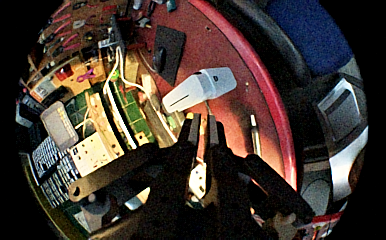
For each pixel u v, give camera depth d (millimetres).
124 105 981
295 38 199
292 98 625
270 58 621
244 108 236
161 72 416
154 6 234
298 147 633
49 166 289
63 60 292
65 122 320
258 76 177
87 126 735
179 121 421
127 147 918
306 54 199
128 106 1002
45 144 305
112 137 520
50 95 330
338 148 108
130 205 767
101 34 382
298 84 178
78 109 695
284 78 612
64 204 308
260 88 186
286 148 185
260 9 115
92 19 221
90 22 230
